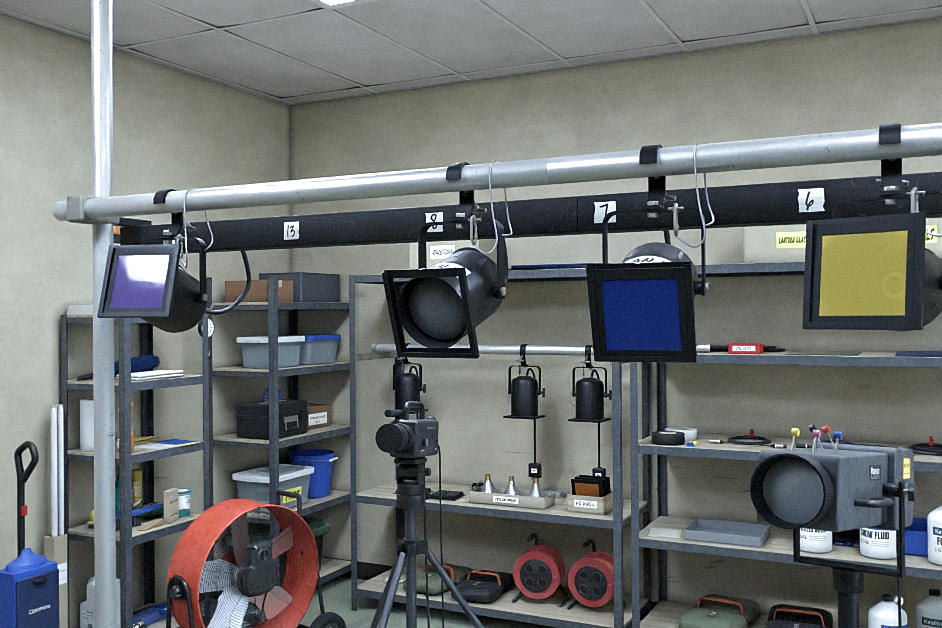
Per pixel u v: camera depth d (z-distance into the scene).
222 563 4.021
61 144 4.190
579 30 4.224
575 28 4.194
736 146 1.481
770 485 1.871
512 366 4.709
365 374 5.454
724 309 4.513
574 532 4.864
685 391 4.600
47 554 4.022
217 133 5.118
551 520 4.380
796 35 4.333
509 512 4.479
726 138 4.508
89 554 4.310
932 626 3.867
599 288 1.458
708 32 4.277
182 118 4.877
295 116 5.684
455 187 1.717
